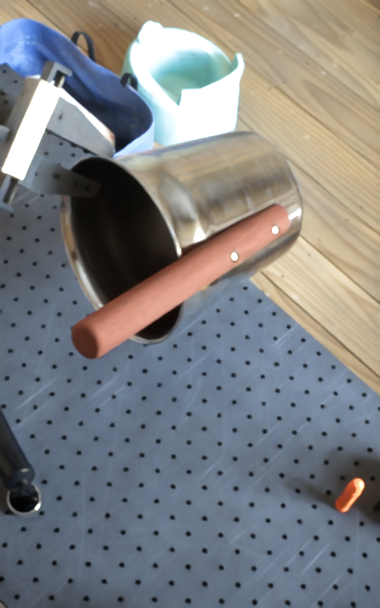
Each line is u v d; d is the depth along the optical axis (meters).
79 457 1.111
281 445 1.153
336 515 1.113
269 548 1.083
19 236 1.259
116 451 1.120
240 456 1.136
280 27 2.683
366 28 2.725
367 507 1.123
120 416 1.144
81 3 2.635
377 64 2.654
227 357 1.204
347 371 1.214
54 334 1.190
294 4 2.739
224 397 1.174
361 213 2.374
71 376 1.163
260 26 2.675
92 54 2.162
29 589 1.027
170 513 1.090
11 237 1.257
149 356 1.191
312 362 1.215
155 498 1.097
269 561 1.075
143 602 1.035
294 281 2.244
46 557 1.047
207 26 2.649
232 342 1.216
